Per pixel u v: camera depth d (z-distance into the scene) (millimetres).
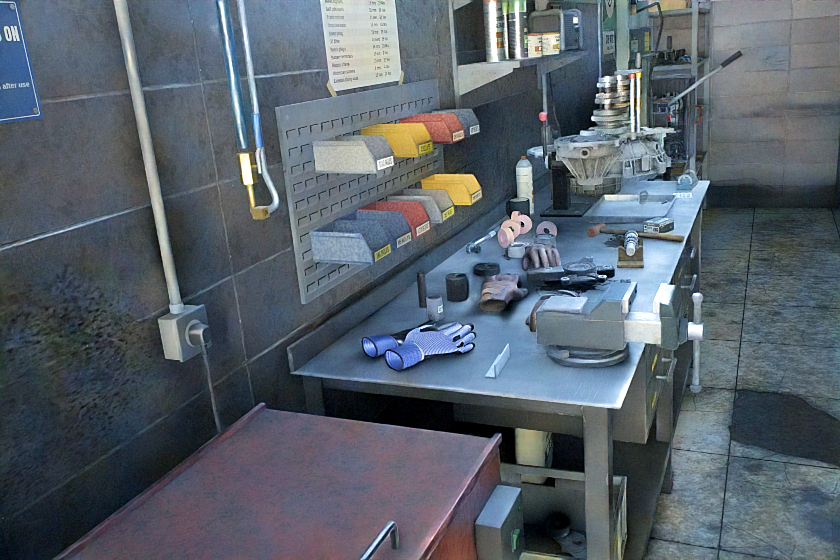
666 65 5619
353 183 2006
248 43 1520
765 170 6685
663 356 2400
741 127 6660
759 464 2878
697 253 3572
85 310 1250
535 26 3260
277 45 1705
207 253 1519
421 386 1647
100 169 1267
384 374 1720
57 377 1206
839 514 2552
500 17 2667
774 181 6682
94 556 1118
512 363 1719
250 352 1660
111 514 1319
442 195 2231
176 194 1432
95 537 1156
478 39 2865
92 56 1242
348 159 1791
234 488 1265
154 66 1368
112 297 1301
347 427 1438
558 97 3978
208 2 1491
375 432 1410
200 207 1494
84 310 1248
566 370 1659
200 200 1493
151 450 1400
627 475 2519
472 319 2016
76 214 1226
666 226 2691
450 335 1812
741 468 2863
